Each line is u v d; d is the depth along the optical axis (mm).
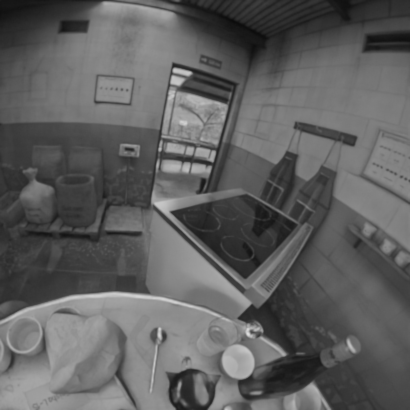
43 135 1678
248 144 1891
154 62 1549
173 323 394
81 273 1366
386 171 543
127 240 1895
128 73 1563
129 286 1383
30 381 176
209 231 785
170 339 353
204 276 684
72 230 1654
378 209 603
